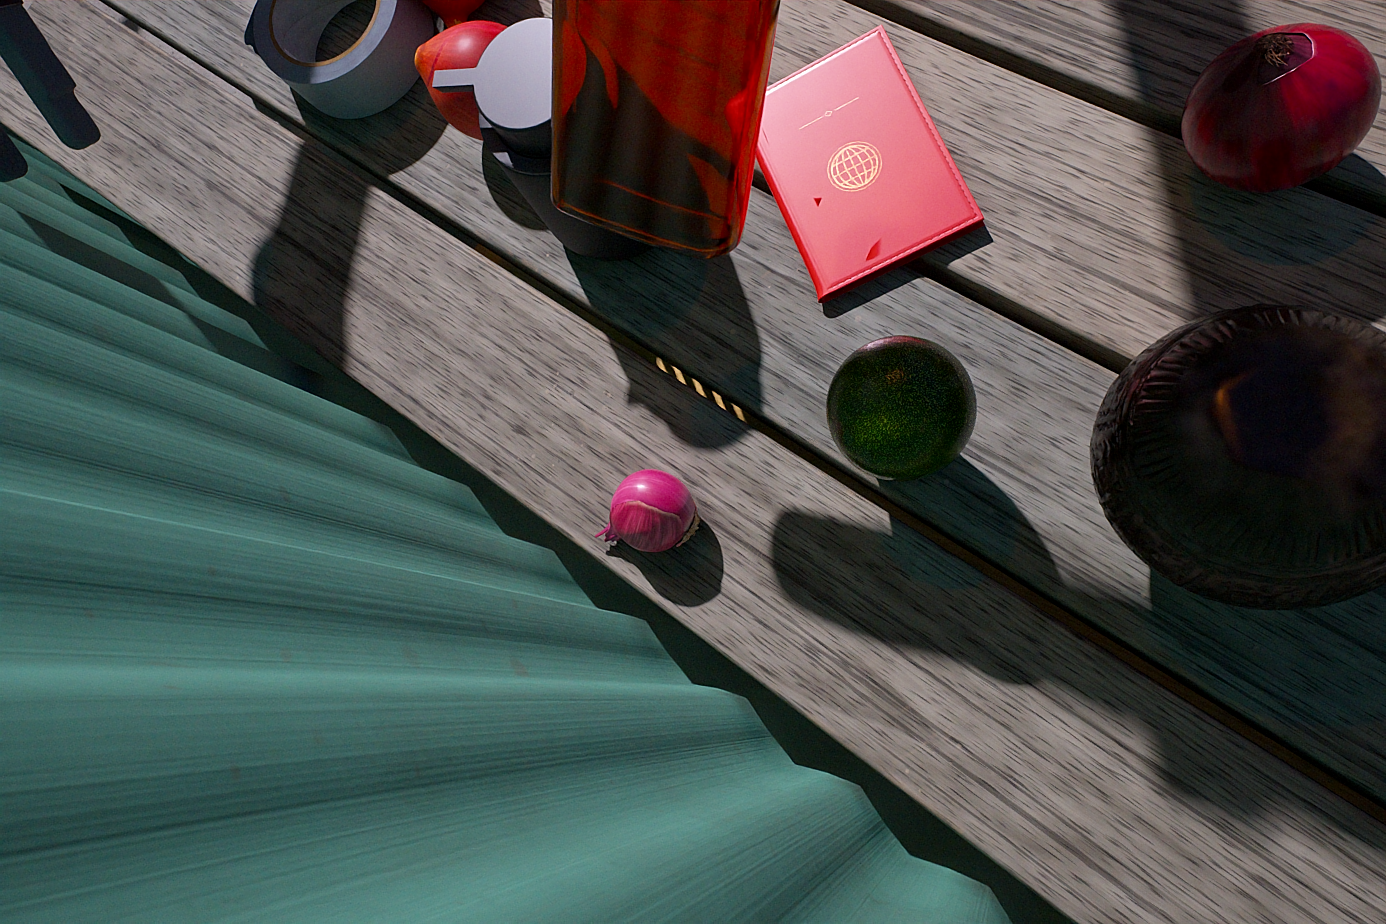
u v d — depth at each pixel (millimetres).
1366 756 490
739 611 589
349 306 718
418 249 711
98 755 178
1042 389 566
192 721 201
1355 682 497
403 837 238
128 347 503
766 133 639
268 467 412
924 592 561
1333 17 566
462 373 679
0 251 520
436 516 528
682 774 431
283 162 763
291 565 323
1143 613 528
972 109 614
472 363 679
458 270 698
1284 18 574
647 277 654
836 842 457
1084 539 543
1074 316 570
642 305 651
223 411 475
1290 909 486
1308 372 410
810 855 407
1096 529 543
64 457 317
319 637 315
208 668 253
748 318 627
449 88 560
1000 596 549
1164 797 508
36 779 166
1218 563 432
